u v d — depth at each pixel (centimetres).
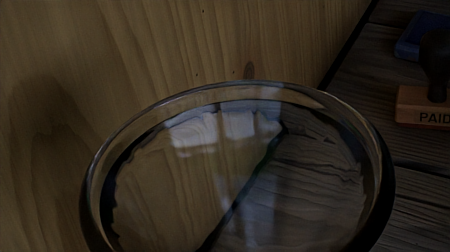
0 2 19.2
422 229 35.6
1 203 21.0
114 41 24.6
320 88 52.5
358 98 44.7
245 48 34.5
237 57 33.9
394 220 36.4
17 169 21.4
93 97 24.2
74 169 24.1
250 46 35.0
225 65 32.9
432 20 48.3
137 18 25.6
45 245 23.4
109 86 24.9
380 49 48.6
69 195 24.1
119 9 24.4
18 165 21.4
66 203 24.0
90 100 24.1
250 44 34.9
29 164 21.8
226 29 32.2
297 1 39.4
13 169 21.2
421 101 40.8
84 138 24.2
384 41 49.3
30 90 21.2
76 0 22.2
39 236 23.0
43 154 22.4
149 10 26.2
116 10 24.3
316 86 45.4
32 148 21.8
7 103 20.3
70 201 24.2
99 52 24.0
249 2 33.8
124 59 25.4
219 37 31.8
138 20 25.7
